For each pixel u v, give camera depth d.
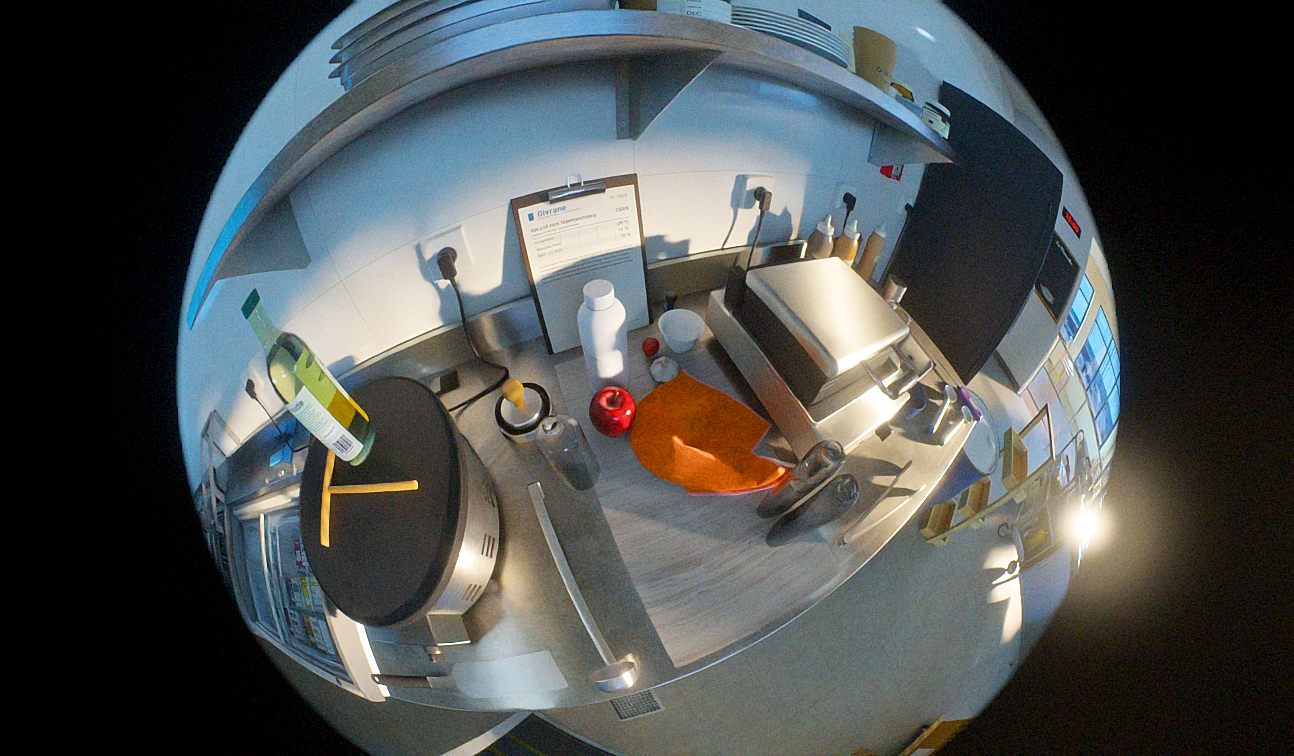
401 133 0.270
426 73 0.099
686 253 0.712
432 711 0.521
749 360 0.560
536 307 0.589
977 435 0.725
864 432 0.430
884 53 0.167
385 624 0.187
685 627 0.356
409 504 0.295
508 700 0.252
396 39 0.070
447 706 0.207
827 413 0.450
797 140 0.548
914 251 0.951
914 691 0.469
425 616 0.239
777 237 0.773
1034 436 1.294
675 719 0.712
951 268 0.790
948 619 0.714
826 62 0.173
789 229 0.765
